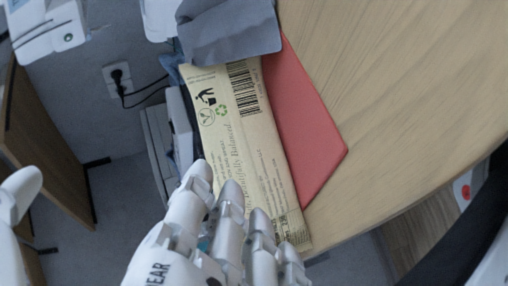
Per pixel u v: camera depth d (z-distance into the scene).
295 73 0.213
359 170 0.173
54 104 0.960
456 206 0.965
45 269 1.170
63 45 0.363
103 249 1.278
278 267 0.146
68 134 1.142
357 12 0.138
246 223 0.152
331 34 0.164
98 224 1.319
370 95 0.148
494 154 0.310
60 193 0.941
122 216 1.353
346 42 0.154
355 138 0.170
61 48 0.366
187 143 0.662
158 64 1.013
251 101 0.250
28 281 0.966
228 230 0.135
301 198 0.257
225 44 0.232
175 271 0.081
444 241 0.249
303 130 0.224
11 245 0.060
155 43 0.925
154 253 0.088
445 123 0.107
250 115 0.249
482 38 0.075
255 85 0.251
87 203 1.288
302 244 0.258
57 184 0.933
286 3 0.200
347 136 0.177
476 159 0.095
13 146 0.603
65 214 1.307
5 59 0.651
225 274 0.110
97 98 1.038
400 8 0.111
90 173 1.407
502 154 0.285
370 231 1.463
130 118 1.219
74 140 1.194
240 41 0.229
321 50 0.178
